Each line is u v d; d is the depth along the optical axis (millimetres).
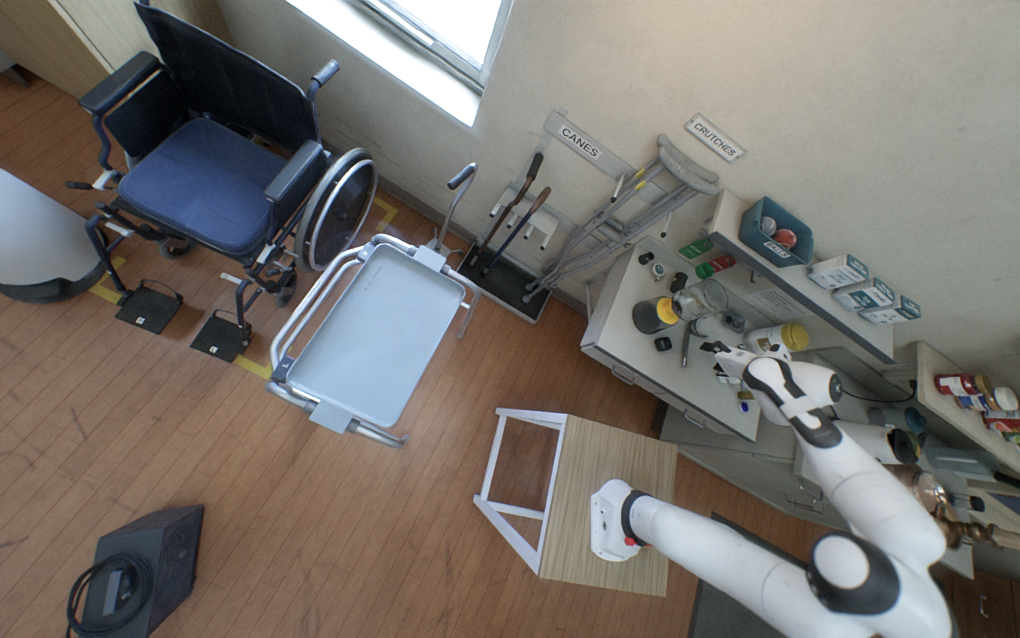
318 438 1607
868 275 1140
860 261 1111
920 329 1230
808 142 896
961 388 1151
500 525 1350
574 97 1067
